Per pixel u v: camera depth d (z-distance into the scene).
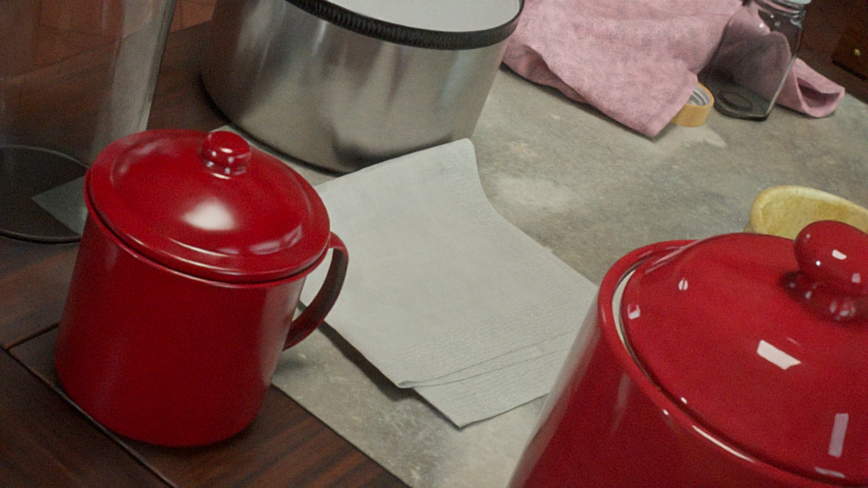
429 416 0.796
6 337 0.755
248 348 0.703
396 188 0.947
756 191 1.112
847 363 0.583
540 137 1.087
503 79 1.146
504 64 1.168
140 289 0.681
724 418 0.574
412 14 0.954
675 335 0.597
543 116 1.115
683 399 0.582
